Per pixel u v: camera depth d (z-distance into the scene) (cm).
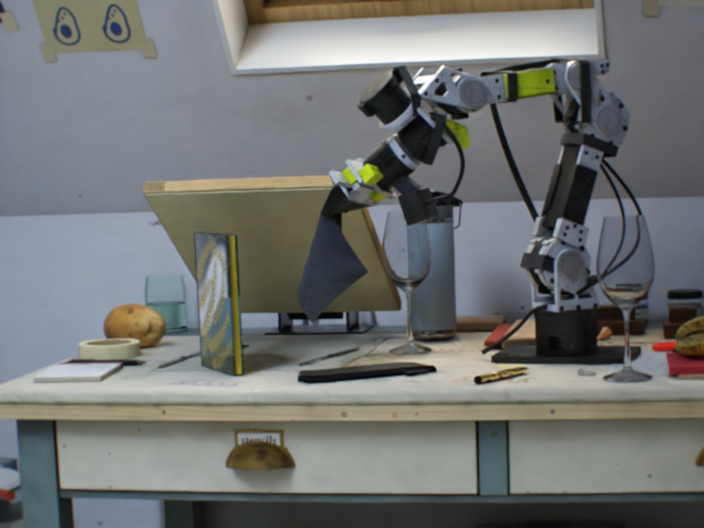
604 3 266.9
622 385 220.8
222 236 242.3
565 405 222.1
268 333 294.5
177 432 235.7
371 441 230.4
